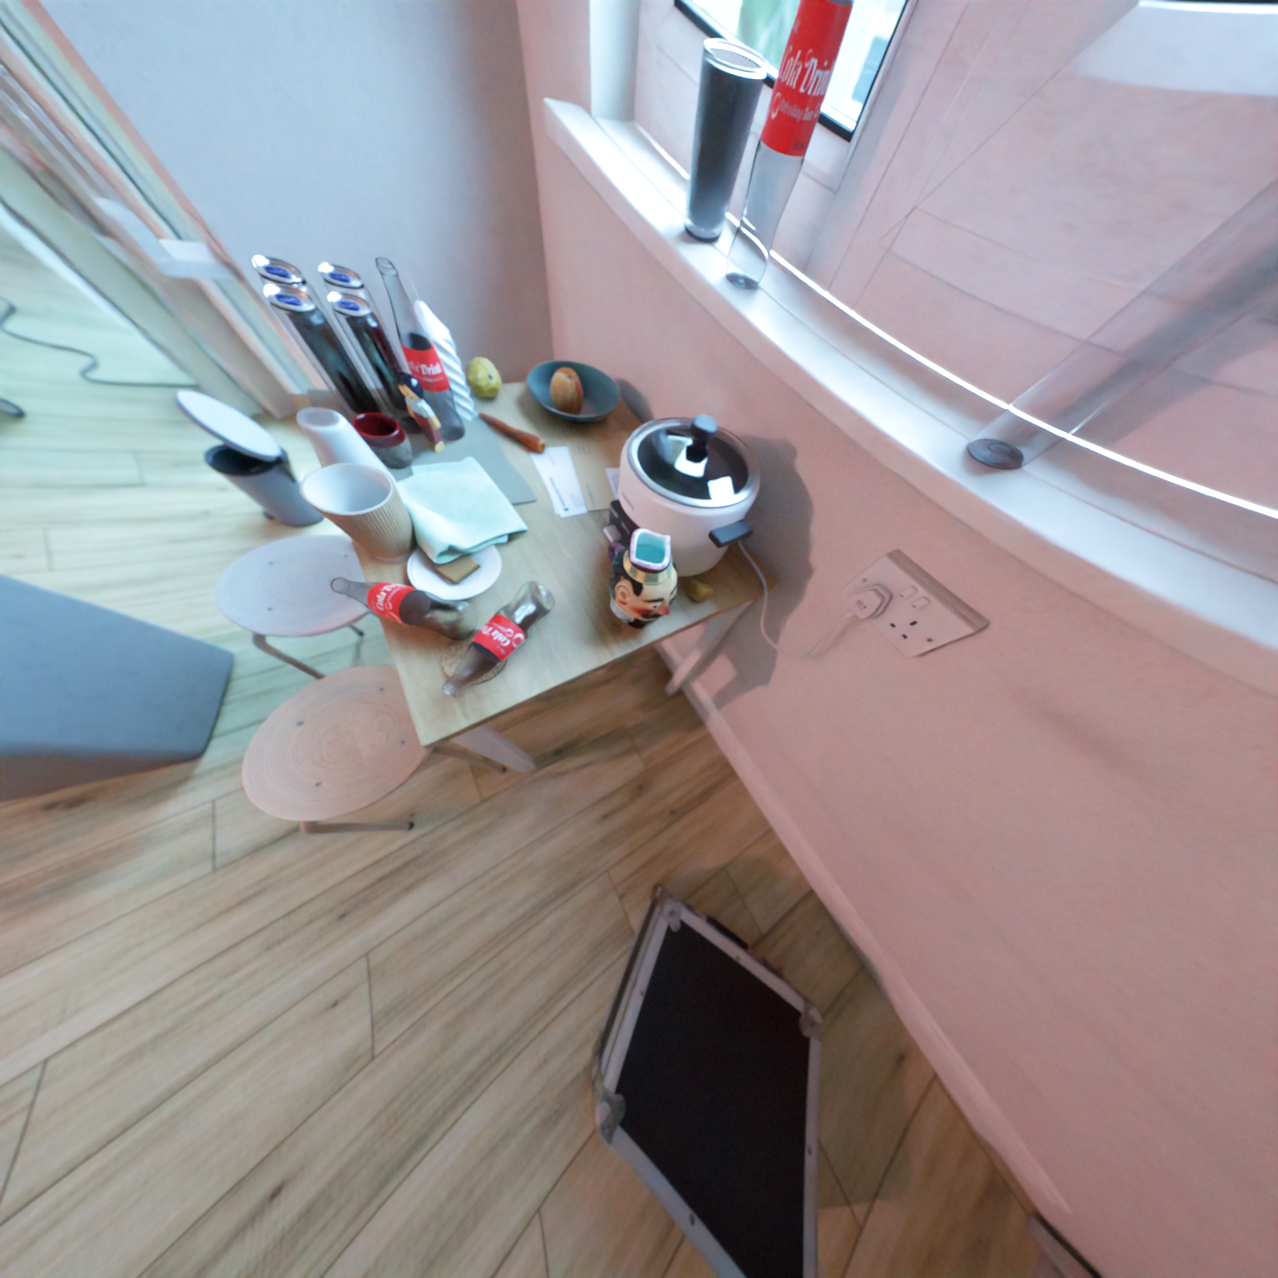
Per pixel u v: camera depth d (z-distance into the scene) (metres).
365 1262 0.737
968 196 0.397
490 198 0.874
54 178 1.242
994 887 0.583
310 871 0.928
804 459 0.538
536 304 1.035
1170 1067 0.530
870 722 0.630
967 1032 0.798
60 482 1.354
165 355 1.630
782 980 0.861
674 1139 0.703
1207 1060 0.496
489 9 0.759
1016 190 0.377
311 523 1.416
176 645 1.007
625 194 0.578
